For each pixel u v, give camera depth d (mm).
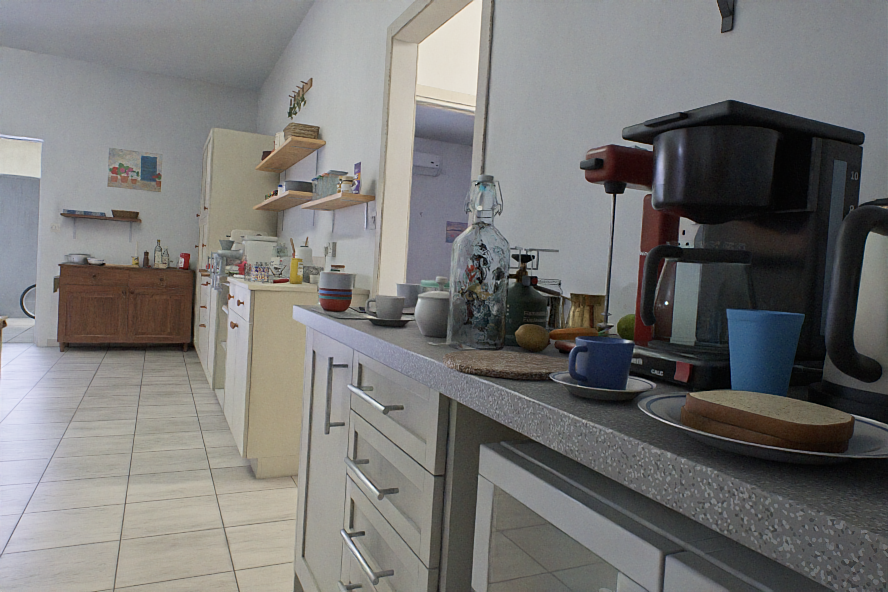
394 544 1040
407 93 2882
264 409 2824
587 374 637
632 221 1353
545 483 714
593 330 1155
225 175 5226
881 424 501
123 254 6404
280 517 2425
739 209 742
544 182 1671
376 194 2971
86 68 6169
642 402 533
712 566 526
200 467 2938
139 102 6388
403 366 927
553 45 1658
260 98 6740
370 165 3075
